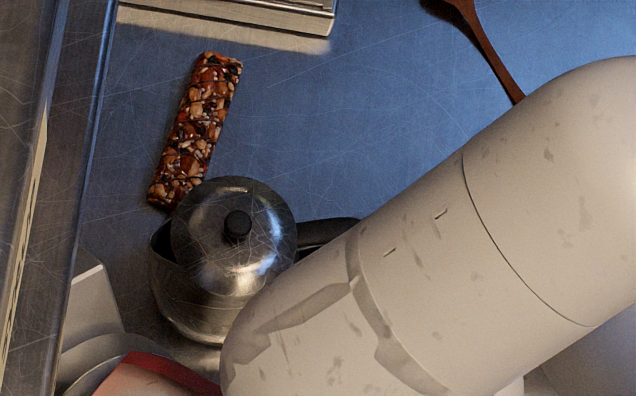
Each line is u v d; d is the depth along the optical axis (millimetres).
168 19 1113
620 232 508
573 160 508
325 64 1120
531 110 528
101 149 1072
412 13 1146
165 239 1051
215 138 1074
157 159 1076
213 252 954
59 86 618
